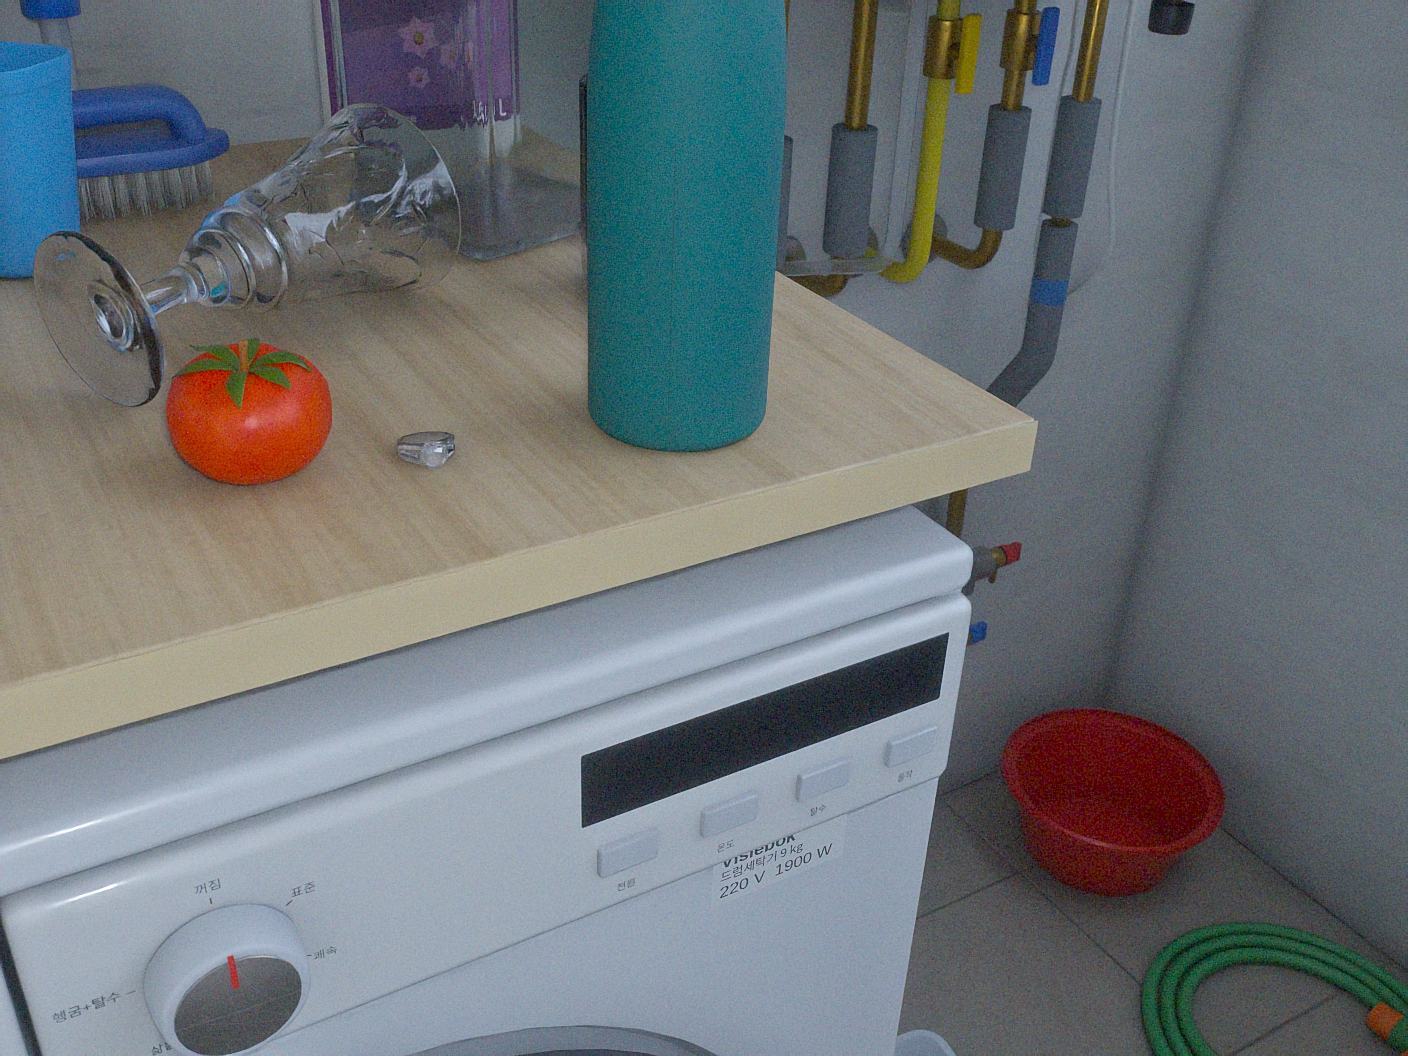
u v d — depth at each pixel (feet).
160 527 1.582
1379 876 4.982
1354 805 5.005
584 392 1.930
